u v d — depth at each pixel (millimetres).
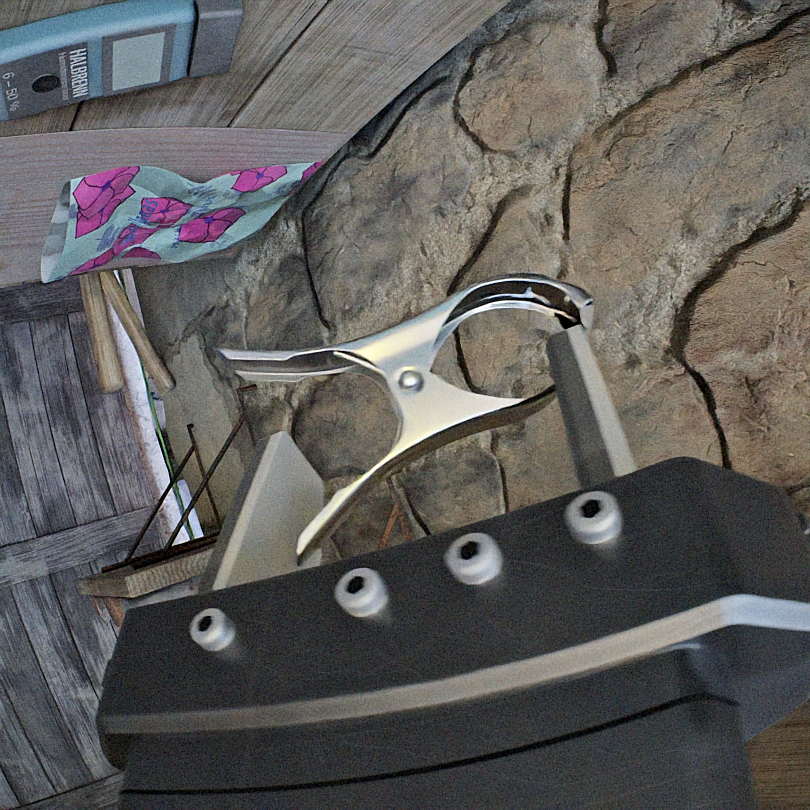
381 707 67
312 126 480
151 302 973
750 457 360
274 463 143
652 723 54
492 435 530
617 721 55
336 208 597
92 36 250
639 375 417
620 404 429
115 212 480
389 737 65
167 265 902
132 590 561
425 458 590
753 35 297
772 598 59
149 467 1969
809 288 307
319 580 85
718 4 306
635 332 420
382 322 605
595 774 52
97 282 675
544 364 478
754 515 70
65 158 378
